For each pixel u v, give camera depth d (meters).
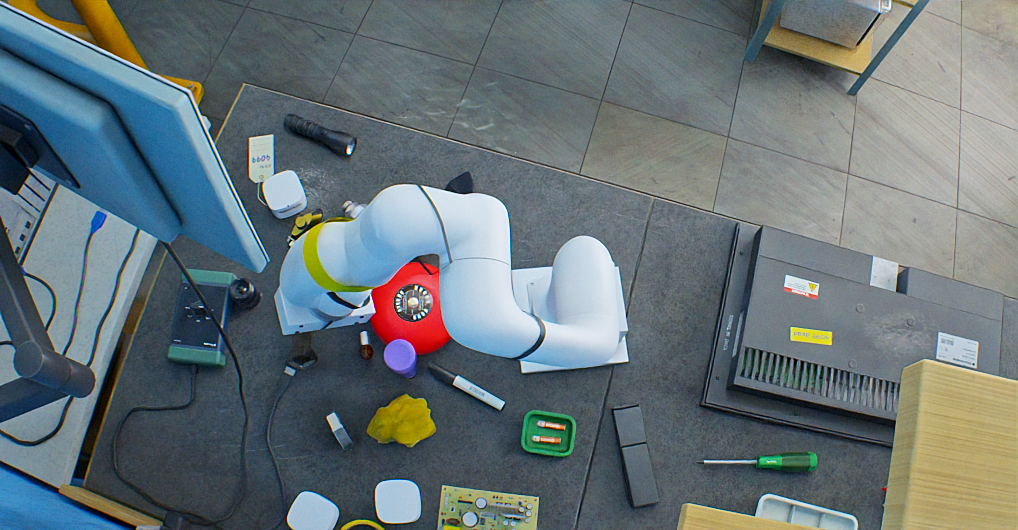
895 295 1.338
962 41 2.801
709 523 0.554
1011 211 2.556
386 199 0.781
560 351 0.894
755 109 2.459
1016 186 2.602
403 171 1.286
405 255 0.802
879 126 2.551
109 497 0.977
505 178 1.325
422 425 1.114
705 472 1.217
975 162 2.595
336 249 0.835
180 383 1.064
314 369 1.130
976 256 2.452
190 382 1.069
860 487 1.263
